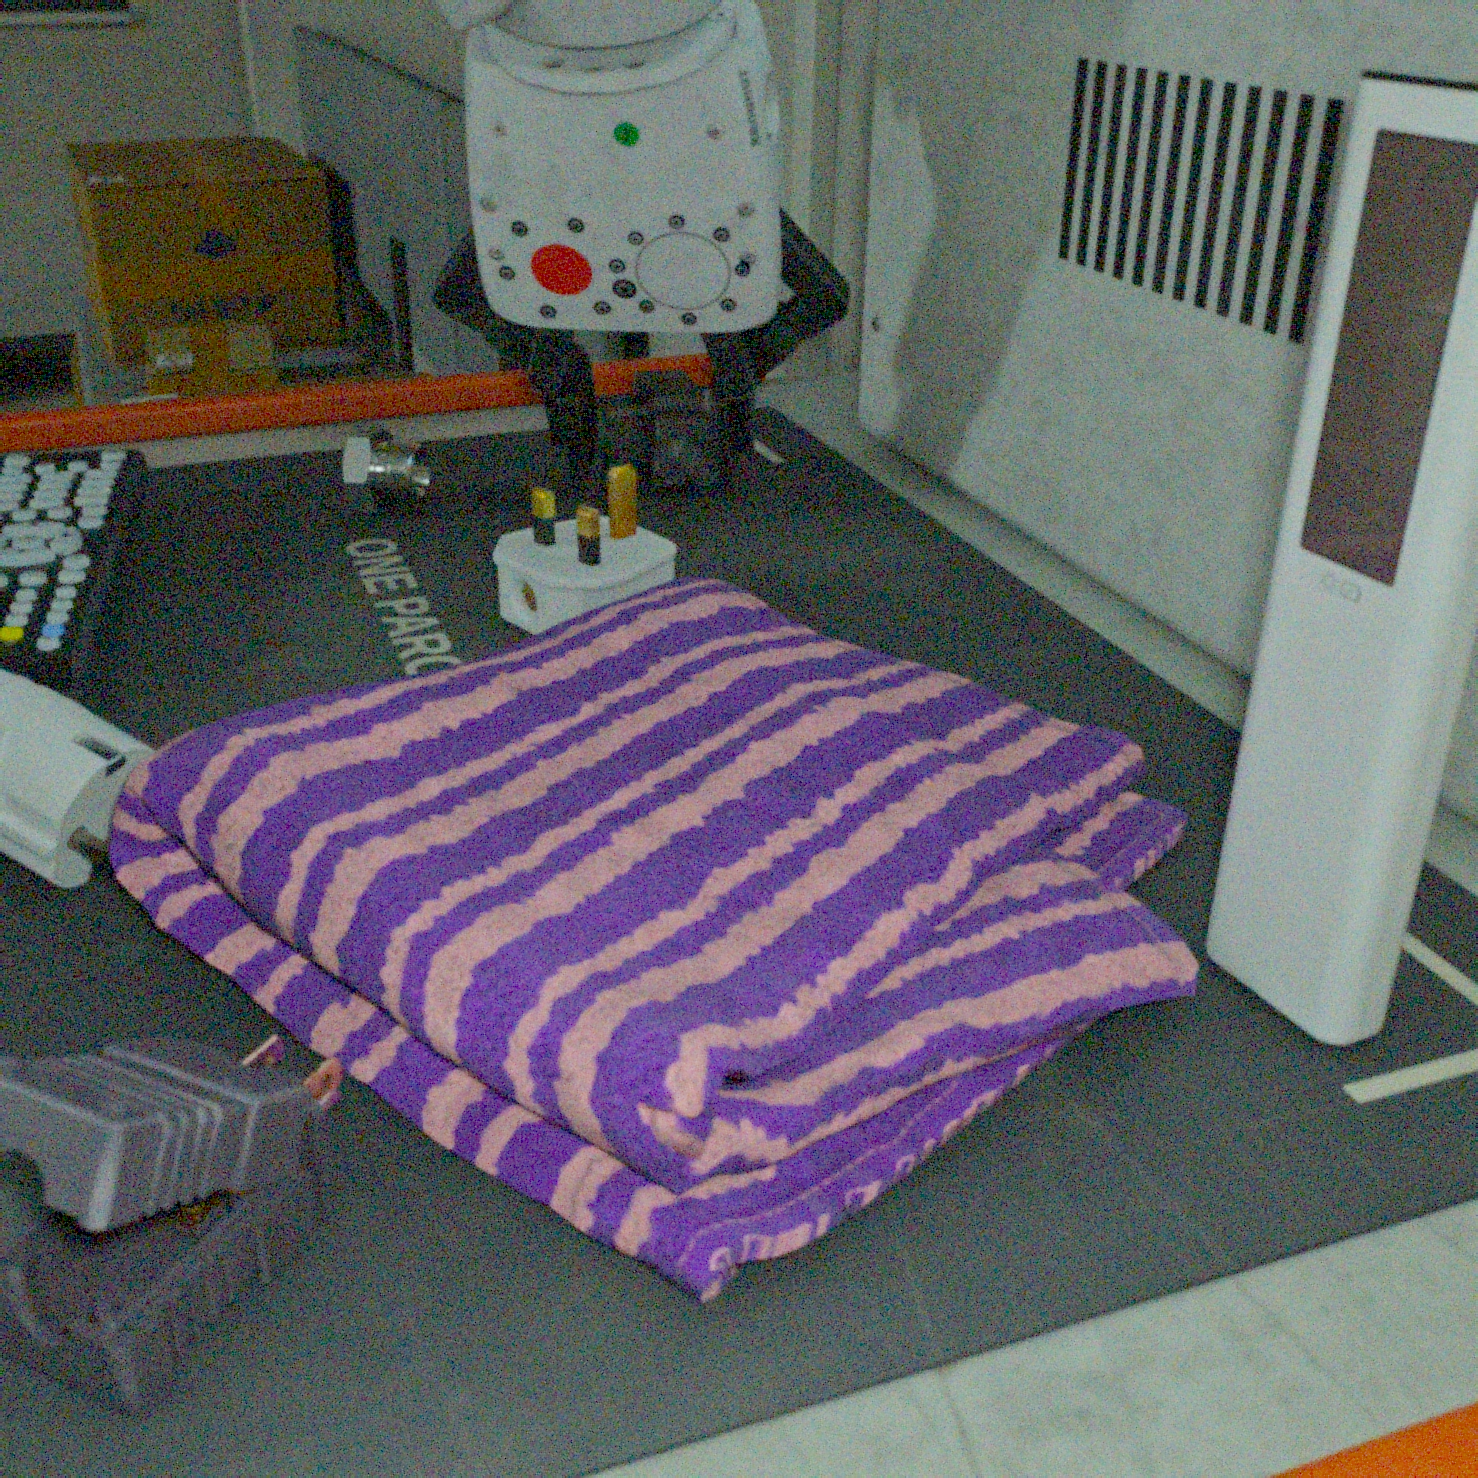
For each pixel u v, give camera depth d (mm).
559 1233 277
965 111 570
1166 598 503
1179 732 445
